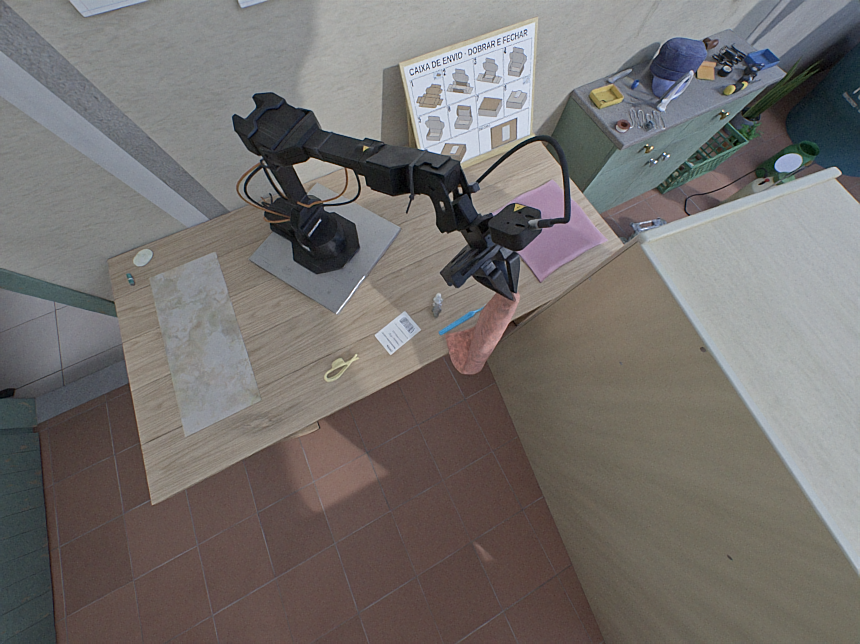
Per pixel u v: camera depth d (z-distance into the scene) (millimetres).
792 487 347
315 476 1447
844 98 1835
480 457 1478
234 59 620
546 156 1010
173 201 826
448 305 837
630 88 1187
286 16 600
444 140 900
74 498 1411
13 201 656
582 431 811
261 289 849
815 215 454
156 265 871
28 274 816
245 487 1430
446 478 1448
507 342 1179
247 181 590
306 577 1320
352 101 815
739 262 428
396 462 1469
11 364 1608
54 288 877
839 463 345
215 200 883
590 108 1154
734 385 373
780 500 365
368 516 1395
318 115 805
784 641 424
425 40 764
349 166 414
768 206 459
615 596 976
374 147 380
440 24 748
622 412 611
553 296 848
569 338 715
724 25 1284
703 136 1469
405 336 806
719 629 547
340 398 755
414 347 798
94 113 593
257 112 444
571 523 1160
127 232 843
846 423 359
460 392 1577
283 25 609
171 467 703
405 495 1424
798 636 401
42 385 1575
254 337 804
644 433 567
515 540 1369
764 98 1928
